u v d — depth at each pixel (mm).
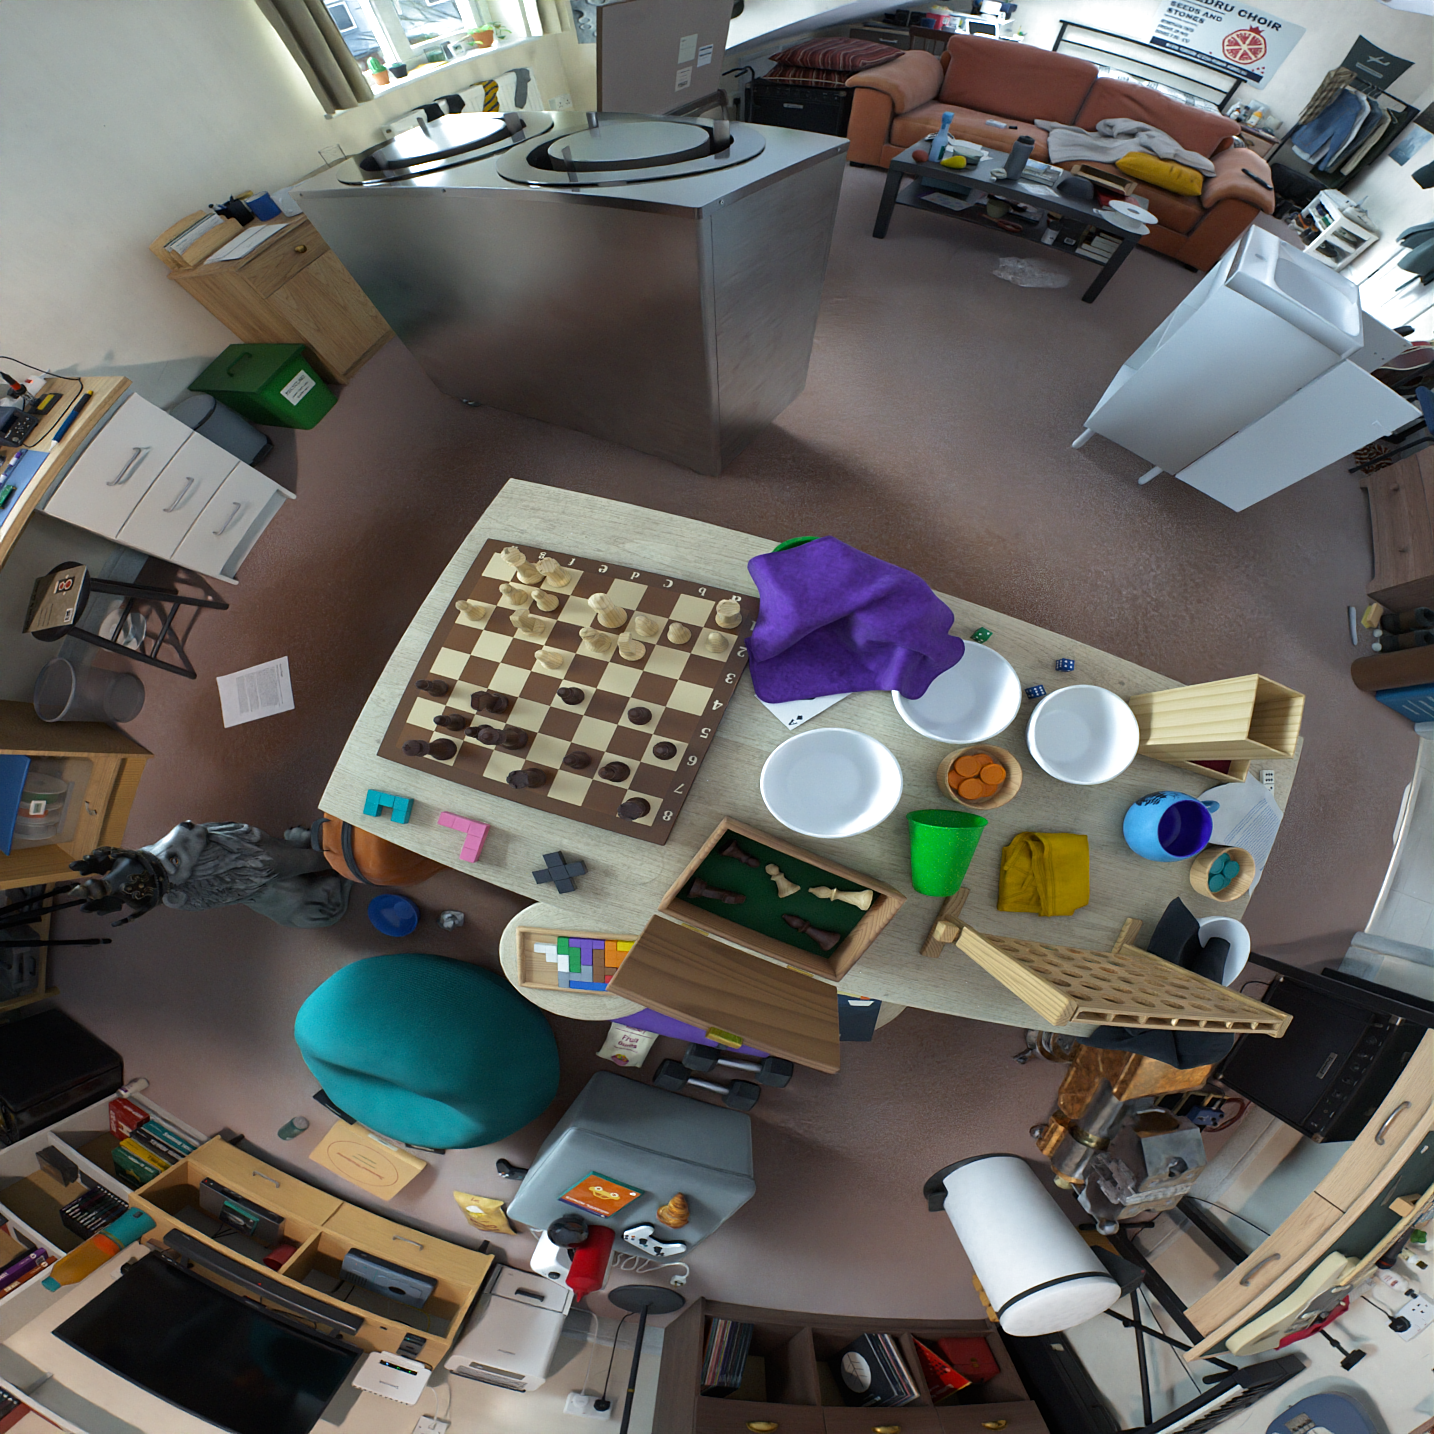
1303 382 775
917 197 1441
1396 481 1284
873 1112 1206
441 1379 591
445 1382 583
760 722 609
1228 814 586
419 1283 823
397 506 1458
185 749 1361
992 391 1505
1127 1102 877
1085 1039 550
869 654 593
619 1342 929
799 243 714
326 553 1441
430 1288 819
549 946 834
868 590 515
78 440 716
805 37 1338
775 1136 1197
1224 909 569
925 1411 553
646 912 581
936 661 549
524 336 932
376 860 894
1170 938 515
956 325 1554
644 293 696
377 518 1454
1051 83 1063
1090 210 1161
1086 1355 715
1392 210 1140
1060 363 1531
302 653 1397
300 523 1458
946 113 957
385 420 1510
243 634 1409
